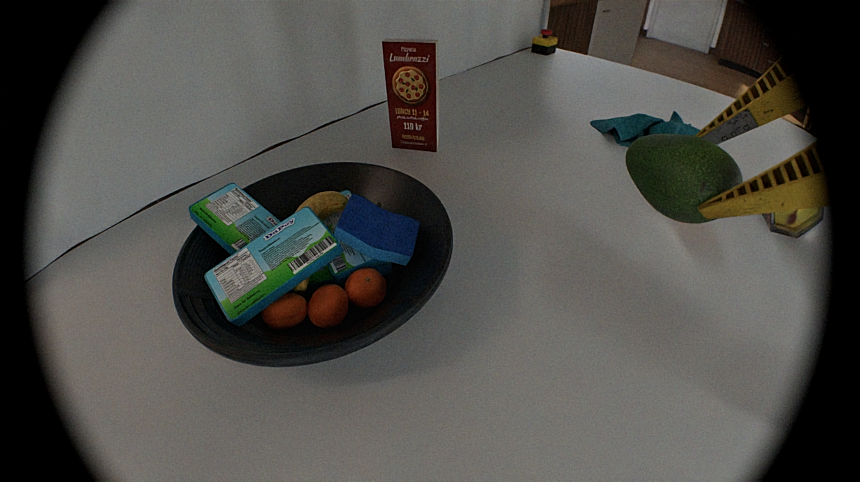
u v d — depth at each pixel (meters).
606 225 0.553
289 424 0.345
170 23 0.514
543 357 0.393
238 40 0.618
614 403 0.351
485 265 0.497
